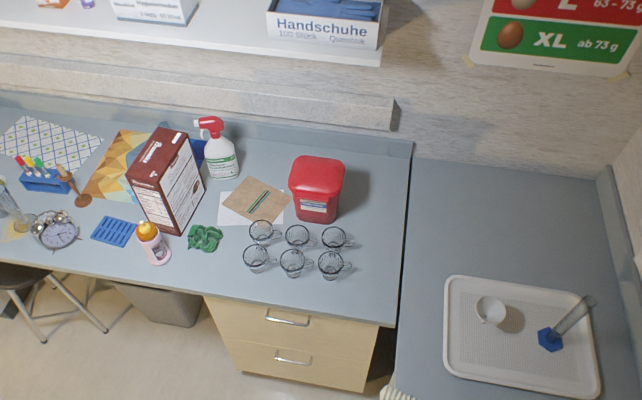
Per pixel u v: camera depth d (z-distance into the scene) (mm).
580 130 1494
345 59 1143
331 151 1737
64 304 2349
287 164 1701
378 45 1165
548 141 1553
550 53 1302
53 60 1655
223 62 1540
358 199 1604
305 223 1546
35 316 2312
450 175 1664
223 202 1597
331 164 1438
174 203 1422
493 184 1638
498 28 1272
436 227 1533
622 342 1302
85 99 1804
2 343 2233
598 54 1278
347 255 1473
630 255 1374
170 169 1352
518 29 1264
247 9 1265
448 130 1595
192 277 1431
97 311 2325
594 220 1545
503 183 1641
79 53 1623
